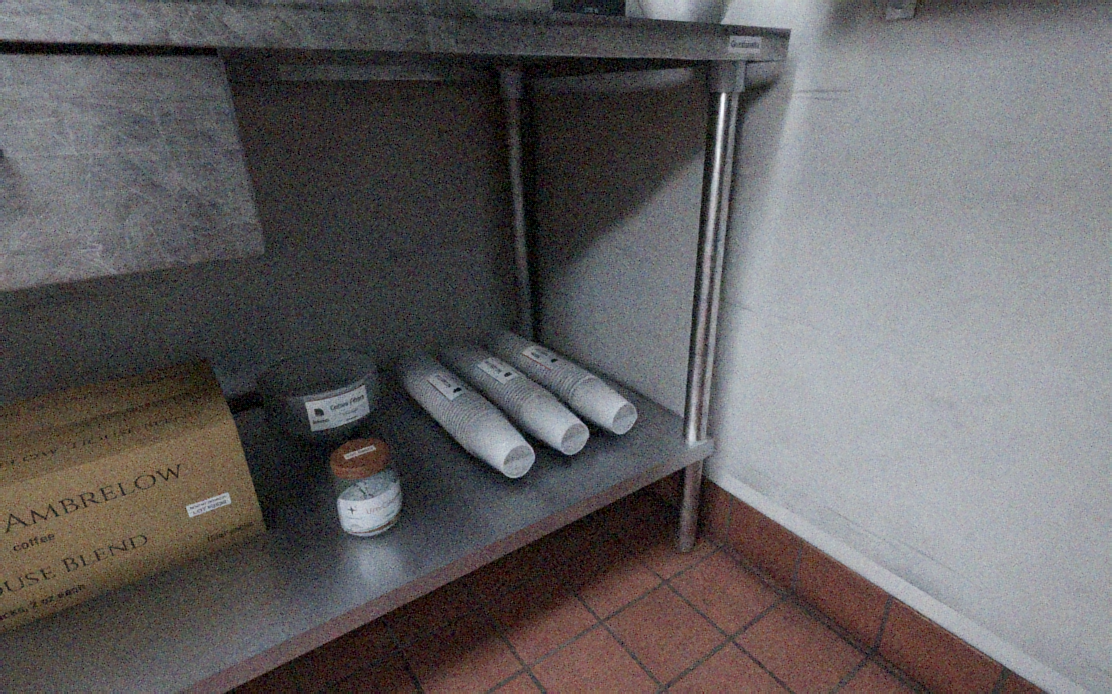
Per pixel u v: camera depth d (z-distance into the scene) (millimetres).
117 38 391
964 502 759
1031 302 645
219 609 706
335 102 1108
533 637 966
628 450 1006
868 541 893
